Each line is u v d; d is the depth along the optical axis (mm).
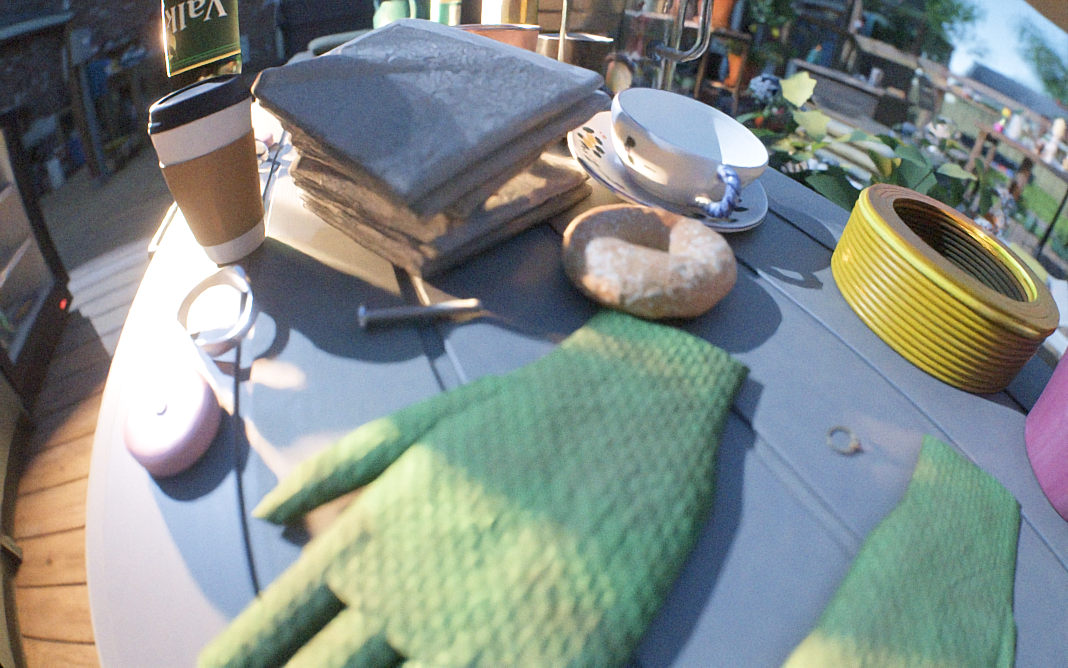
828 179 639
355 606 79
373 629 75
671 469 123
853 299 219
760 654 88
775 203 325
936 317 171
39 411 446
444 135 170
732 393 155
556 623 85
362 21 2439
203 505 94
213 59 171
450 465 116
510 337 178
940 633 73
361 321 162
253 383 138
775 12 2622
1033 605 78
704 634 93
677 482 119
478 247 217
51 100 2035
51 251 603
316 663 63
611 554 100
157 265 188
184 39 146
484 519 103
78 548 295
